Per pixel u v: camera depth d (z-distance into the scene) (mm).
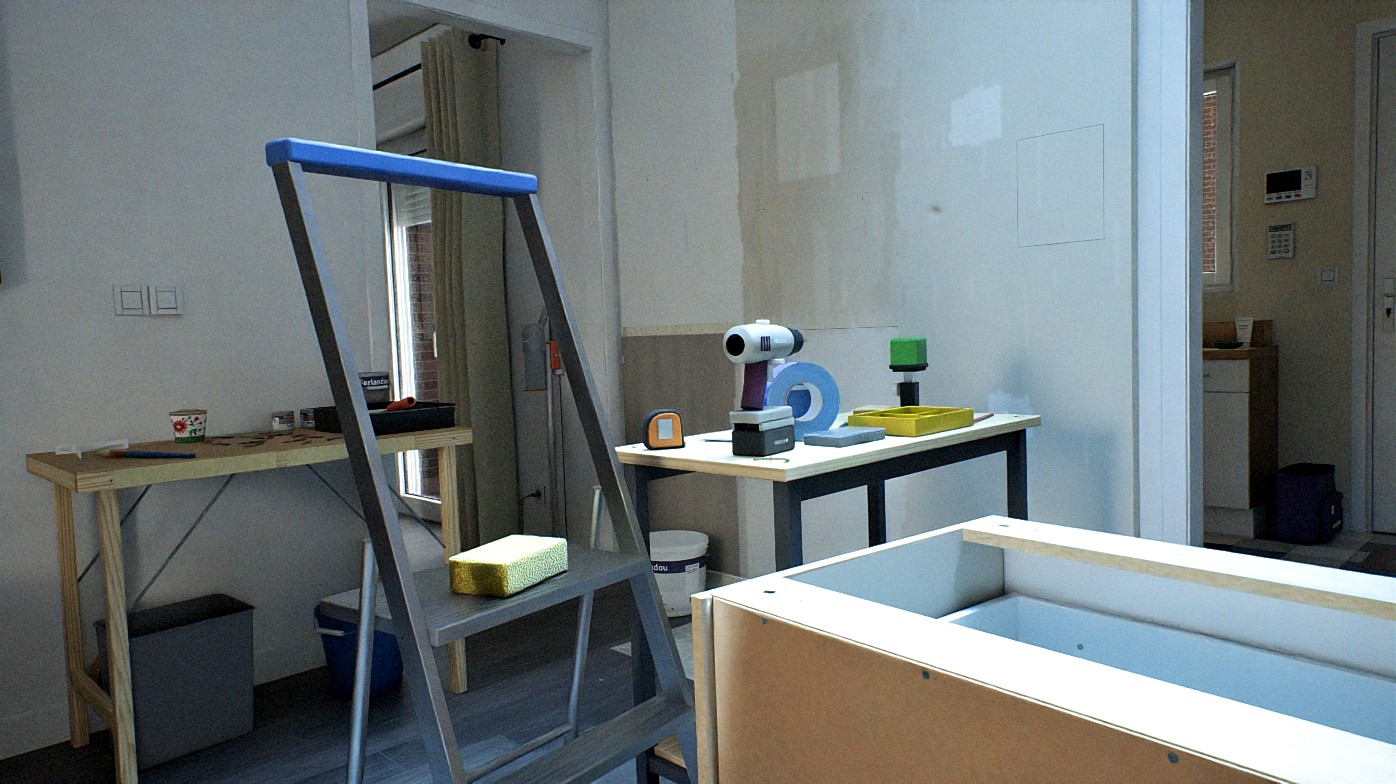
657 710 1374
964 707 743
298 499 2829
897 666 795
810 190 2993
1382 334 4016
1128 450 2336
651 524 3679
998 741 721
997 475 2595
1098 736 655
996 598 1304
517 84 4026
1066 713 673
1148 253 2312
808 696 885
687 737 1398
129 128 2498
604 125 3635
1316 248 4161
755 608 942
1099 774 657
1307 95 4147
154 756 2235
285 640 2811
